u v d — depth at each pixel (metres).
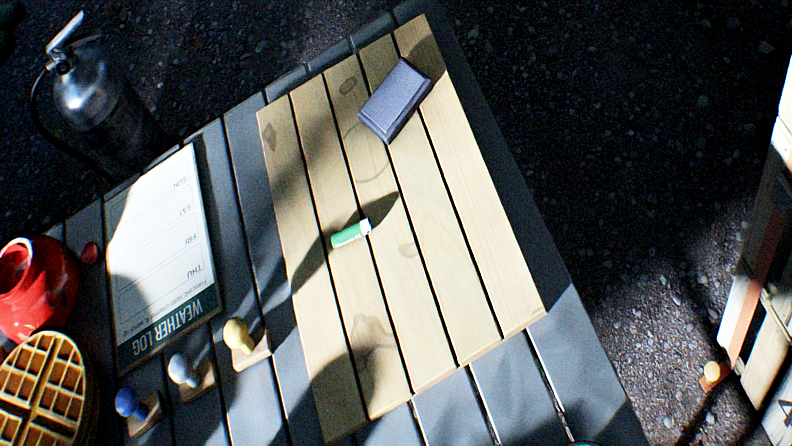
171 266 0.821
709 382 1.301
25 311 0.773
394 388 0.687
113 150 1.633
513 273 0.728
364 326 0.728
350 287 0.755
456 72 0.899
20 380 0.739
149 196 0.885
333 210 0.810
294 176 0.846
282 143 0.875
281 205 0.827
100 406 0.738
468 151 0.816
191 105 1.975
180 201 0.870
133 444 0.716
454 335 0.705
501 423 0.664
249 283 0.797
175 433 0.715
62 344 0.753
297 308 0.753
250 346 0.728
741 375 1.295
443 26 0.944
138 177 0.914
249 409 0.716
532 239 0.760
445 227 0.771
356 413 0.680
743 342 1.331
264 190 0.862
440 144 0.829
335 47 0.963
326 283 0.762
